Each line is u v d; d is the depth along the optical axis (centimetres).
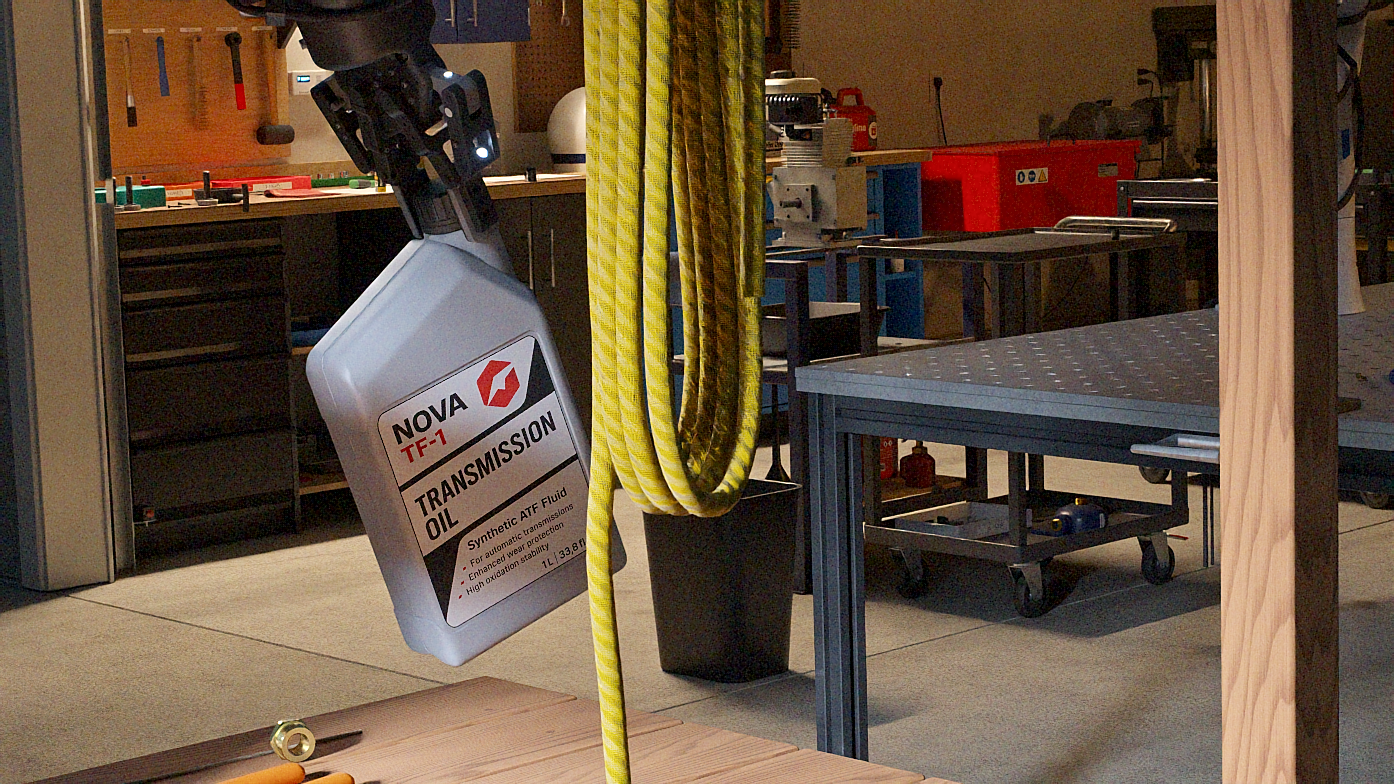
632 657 571.0
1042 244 614.5
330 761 150.2
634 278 99.2
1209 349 359.6
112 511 678.1
